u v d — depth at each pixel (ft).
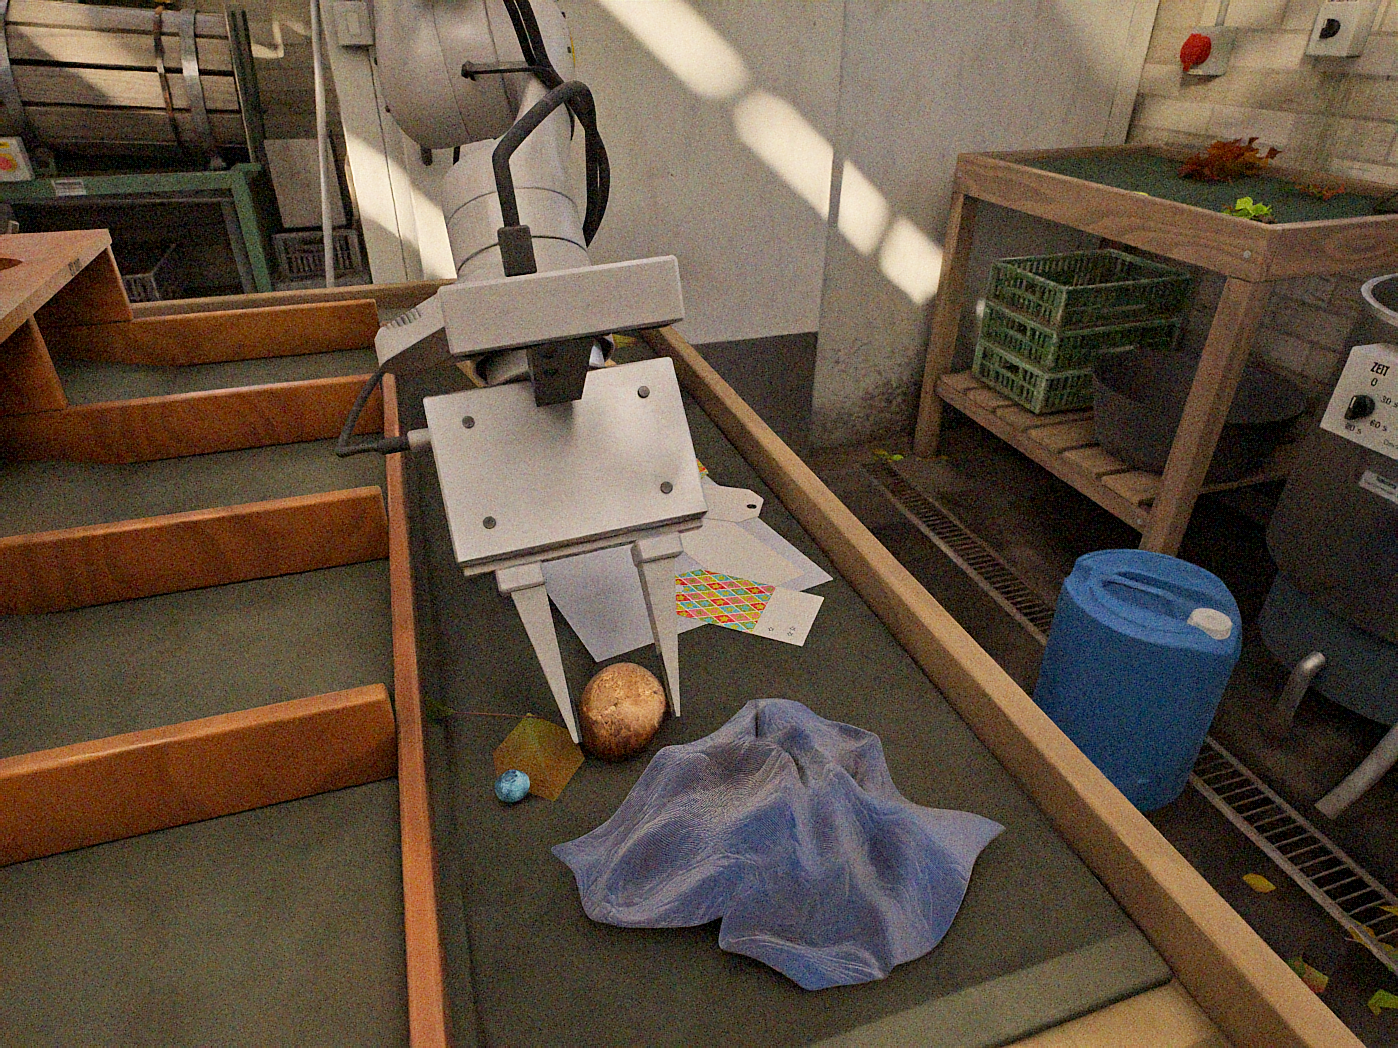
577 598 1.747
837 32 6.709
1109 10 7.547
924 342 8.681
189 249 11.976
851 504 7.943
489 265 1.197
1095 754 4.730
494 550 1.328
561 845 1.196
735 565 1.850
